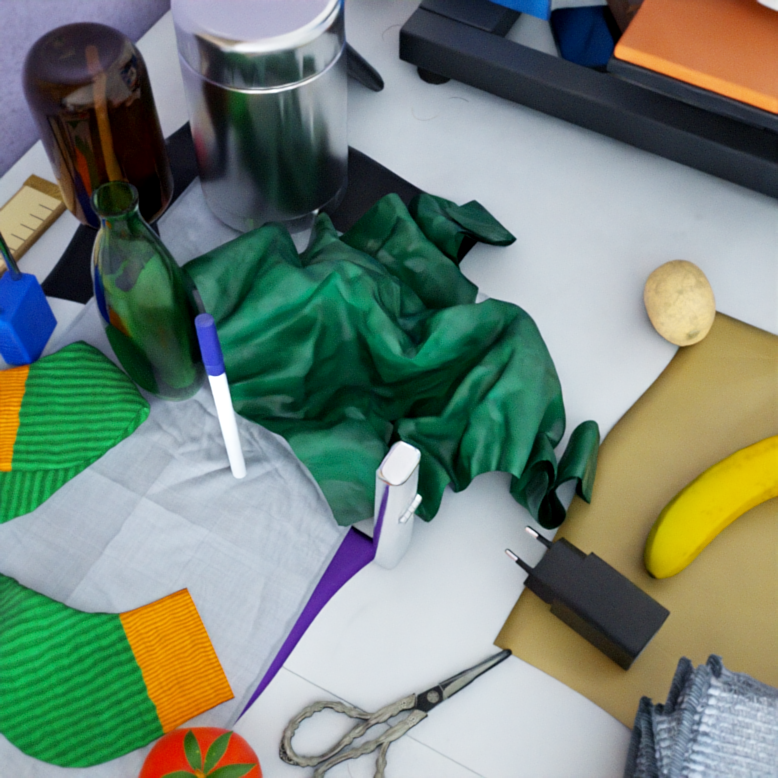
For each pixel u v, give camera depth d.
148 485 0.612
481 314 0.604
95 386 0.632
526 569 0.568
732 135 0.711
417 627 0.569
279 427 0.576
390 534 0.546
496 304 0.608
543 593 0.560
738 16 0.671
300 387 0.609
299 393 0.611
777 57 0.651
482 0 0.783
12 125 0.760
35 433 0.620
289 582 0.581
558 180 0.742
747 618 0.572
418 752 0.535
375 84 0.771
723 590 0.580
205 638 0.560
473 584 0.583
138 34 0.849
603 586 0.547
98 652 0.556
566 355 0.664
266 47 0.584
